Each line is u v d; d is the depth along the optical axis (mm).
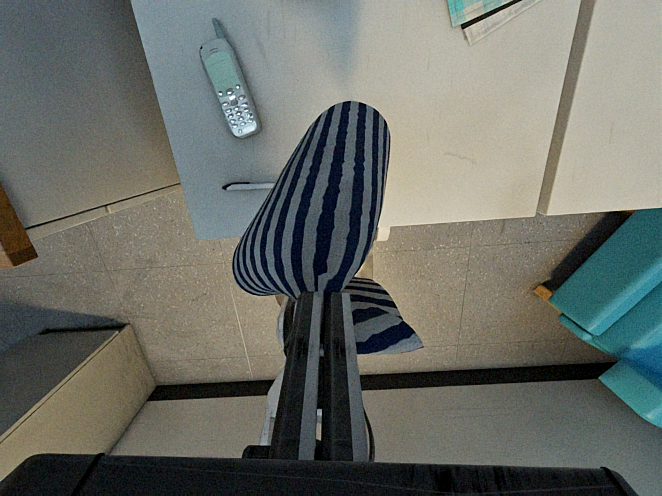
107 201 523
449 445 1244
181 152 466
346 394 63
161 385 1680
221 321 1499
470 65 416
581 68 417
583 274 1163
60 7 456
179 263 1368
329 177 178
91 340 1362
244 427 1397
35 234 396
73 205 455
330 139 227
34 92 406
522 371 1579
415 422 1354
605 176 476
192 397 1586
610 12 391
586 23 402
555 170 477
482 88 427
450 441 1260
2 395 1080
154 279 1403
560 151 464
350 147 216
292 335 82
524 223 1277
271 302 1450
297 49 410
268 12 393
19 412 1000
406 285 1406
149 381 1624
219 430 1393
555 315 1469
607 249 1124
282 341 695
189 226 1294
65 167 446
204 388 1639
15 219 354
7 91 372
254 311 1473
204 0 389
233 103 416
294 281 128
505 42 405
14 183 373
